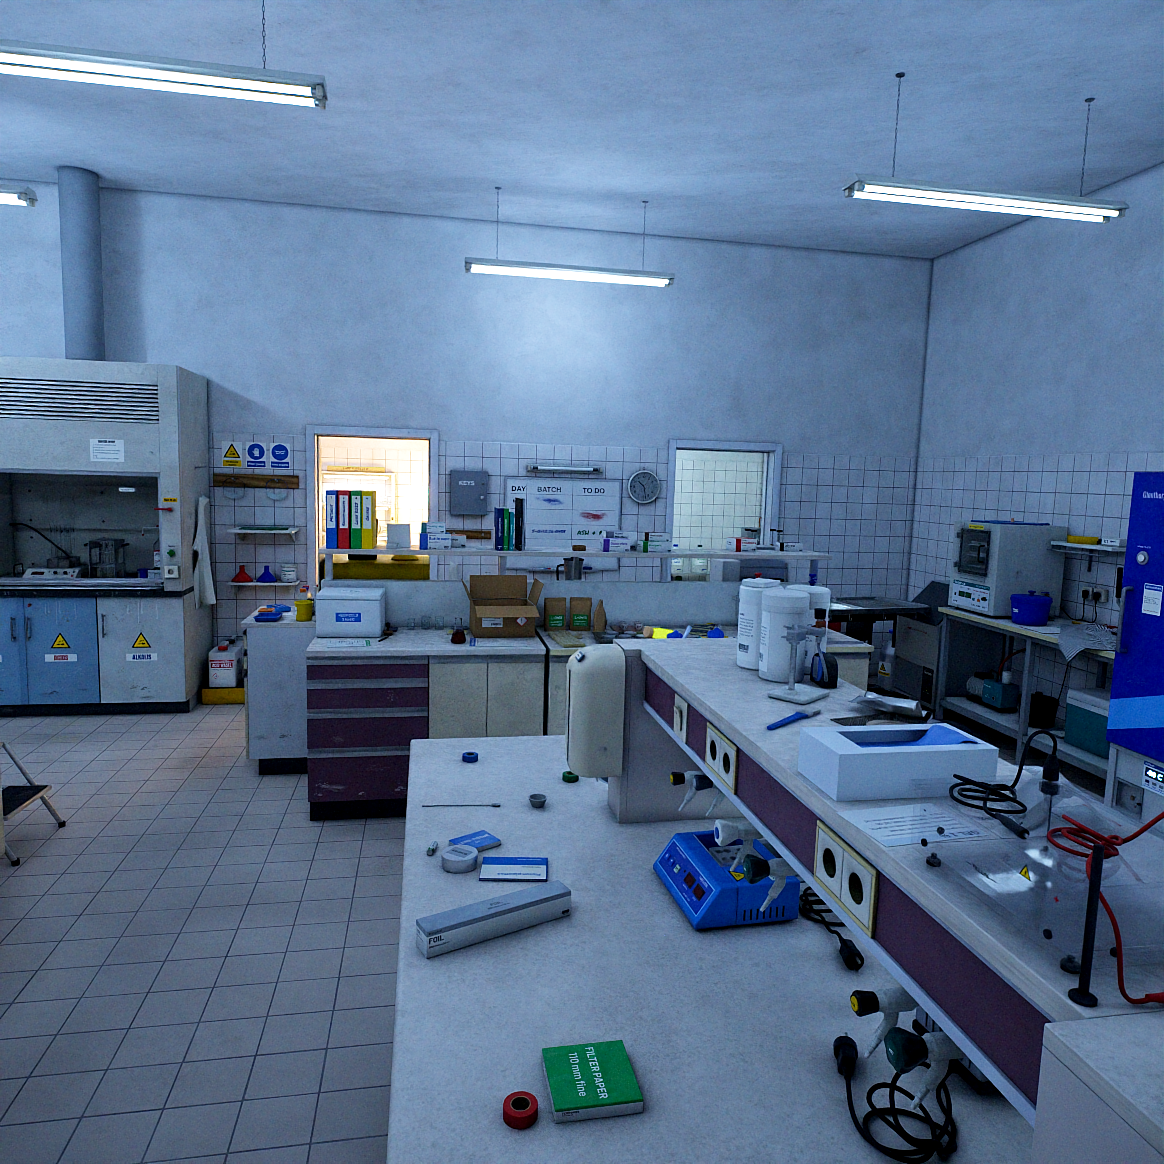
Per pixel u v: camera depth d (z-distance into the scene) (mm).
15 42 3040
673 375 7162
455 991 1427
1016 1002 784
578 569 5129
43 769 4847
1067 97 4321
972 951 844
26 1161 2135
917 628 6561
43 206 6138
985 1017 826
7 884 3524
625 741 2115
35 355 6246
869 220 6426
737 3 3561
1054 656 5983
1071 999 701
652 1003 1411
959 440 7079
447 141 5138
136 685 5883
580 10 3650
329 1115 2317
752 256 7164
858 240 6960
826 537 7596
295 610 4833
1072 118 4563
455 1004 1392
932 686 6364
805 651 1856
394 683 4169
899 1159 1084
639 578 7317
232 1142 2215
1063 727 5552
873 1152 1109
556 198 6133
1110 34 3715
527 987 1444
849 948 1534
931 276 7487
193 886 3556
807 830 1212
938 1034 937
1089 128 4682
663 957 1547
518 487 7012
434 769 2490
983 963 830
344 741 4162
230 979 2918
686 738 1765
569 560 5157
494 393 6902
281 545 6728
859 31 3752
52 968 2950
